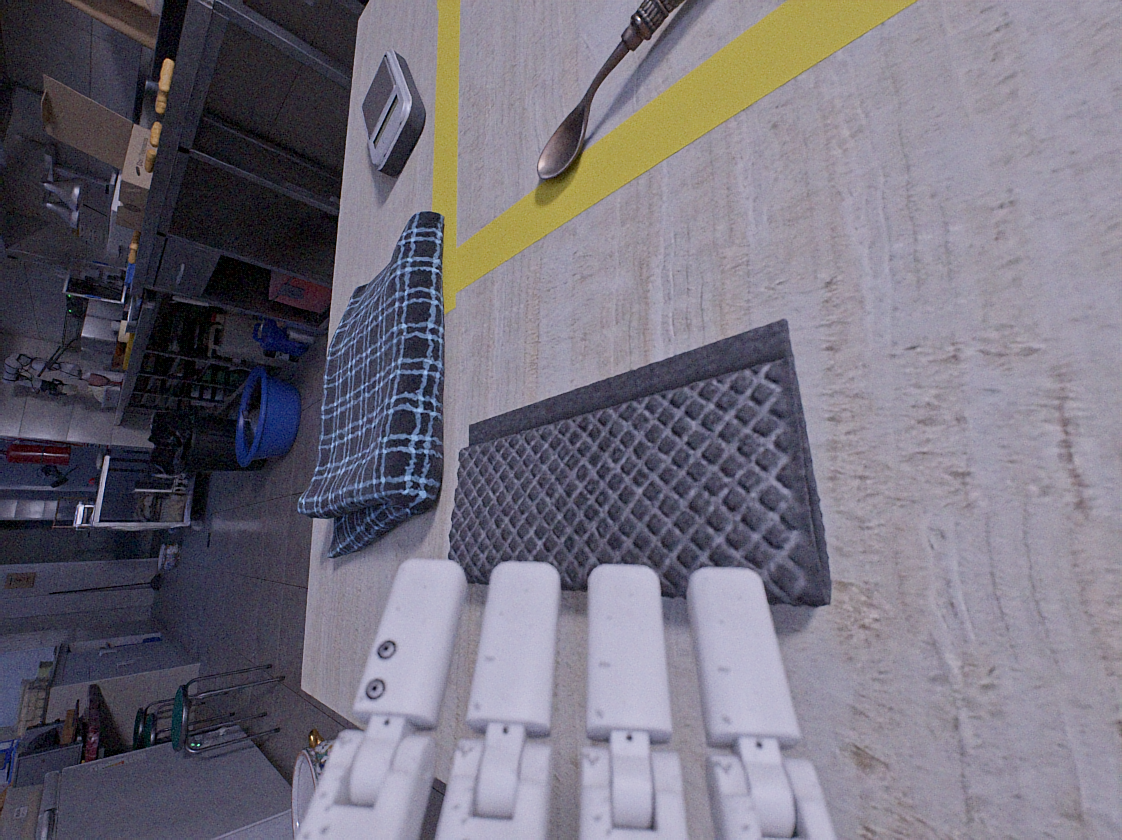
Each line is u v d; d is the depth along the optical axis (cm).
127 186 145.9
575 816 21.2
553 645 8.6
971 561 12.9
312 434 275.0
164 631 573.7
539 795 6.7
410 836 6.8
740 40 20.6
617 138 25.3
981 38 14.3
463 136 38.2
